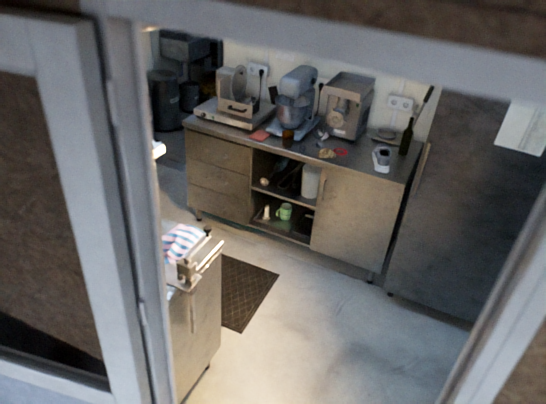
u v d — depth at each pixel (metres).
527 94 0.572
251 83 3.369
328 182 2.773
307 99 2.900
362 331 2.746
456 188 2.337
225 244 3.324
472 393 0.872
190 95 5.102
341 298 2.962
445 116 2.177
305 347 2.614
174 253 1.882
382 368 2.536
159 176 4.034
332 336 2.696
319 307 2.881
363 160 2.734
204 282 1.939
